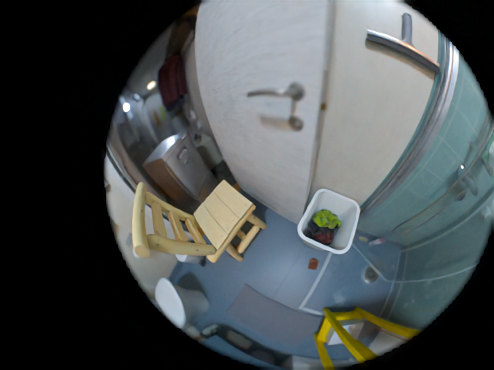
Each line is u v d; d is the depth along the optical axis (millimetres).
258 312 364
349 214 658
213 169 1381
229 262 649
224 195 636
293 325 302
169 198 901
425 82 115
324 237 685
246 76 242
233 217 549
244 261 690
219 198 619
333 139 452
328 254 793
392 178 384
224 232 482
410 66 116
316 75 181
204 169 924
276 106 283
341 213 730
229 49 169
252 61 197
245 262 685
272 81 230
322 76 182
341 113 361
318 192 651
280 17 79
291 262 739
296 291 559
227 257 677
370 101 279
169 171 468
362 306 391
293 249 820
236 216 555
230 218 542
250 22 88
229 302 365
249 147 498
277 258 754
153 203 187
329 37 116
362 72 224
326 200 715
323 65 162
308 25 91
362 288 531
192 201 795
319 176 648
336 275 656
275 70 204
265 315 353
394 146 327
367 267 671
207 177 973
